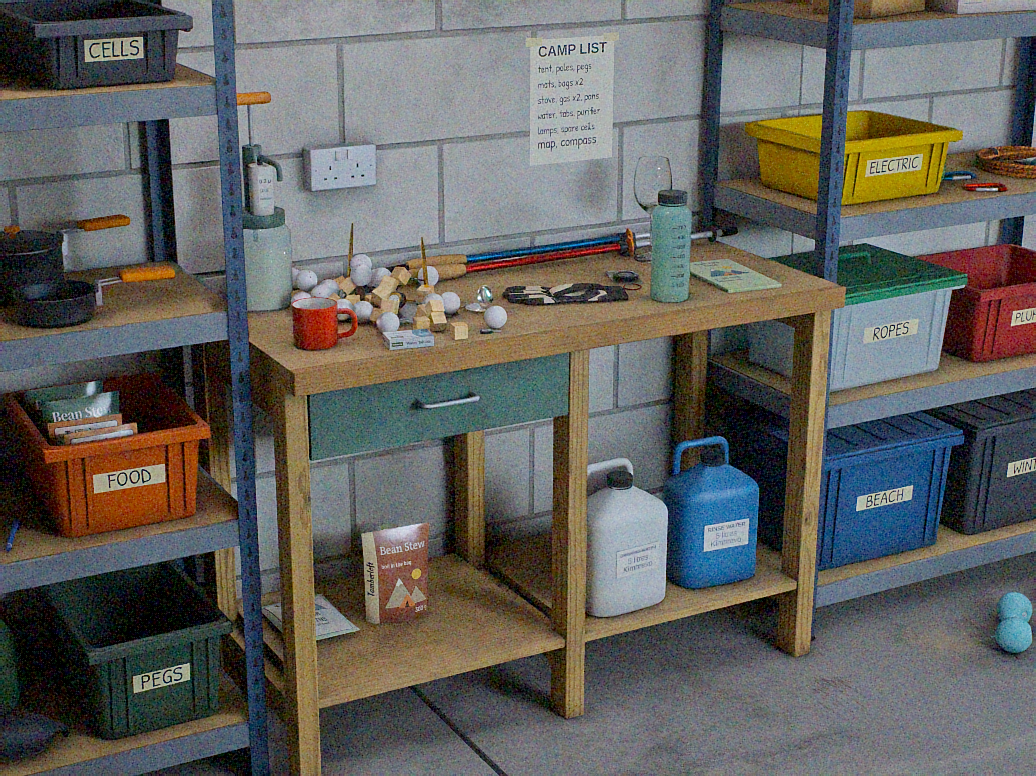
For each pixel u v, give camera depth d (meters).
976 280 4.430
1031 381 4.098
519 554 3.988
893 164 3.811
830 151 3.615
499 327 3.312
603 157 3.905
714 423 4.279
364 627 3.633
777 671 3.846
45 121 2.854
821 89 4.147
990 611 4.135
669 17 3.891
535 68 3.758
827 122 3.609
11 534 3.138
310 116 3.544
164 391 3.374
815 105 4.156
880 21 3.601
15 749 3.203
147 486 3.174
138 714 3.302
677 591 3.802
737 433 4.199
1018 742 3.556
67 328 2.999
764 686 3.781
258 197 3.360
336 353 3.168
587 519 3.632
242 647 3.588
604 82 3.851
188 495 3.213
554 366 3.374
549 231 3.899
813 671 3.847
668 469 4.251
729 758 3.495
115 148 3.369
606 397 4.100
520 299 3.482
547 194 3.865
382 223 3.690
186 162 3.445
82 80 2.920
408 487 3.907
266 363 3.176
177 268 3.388
